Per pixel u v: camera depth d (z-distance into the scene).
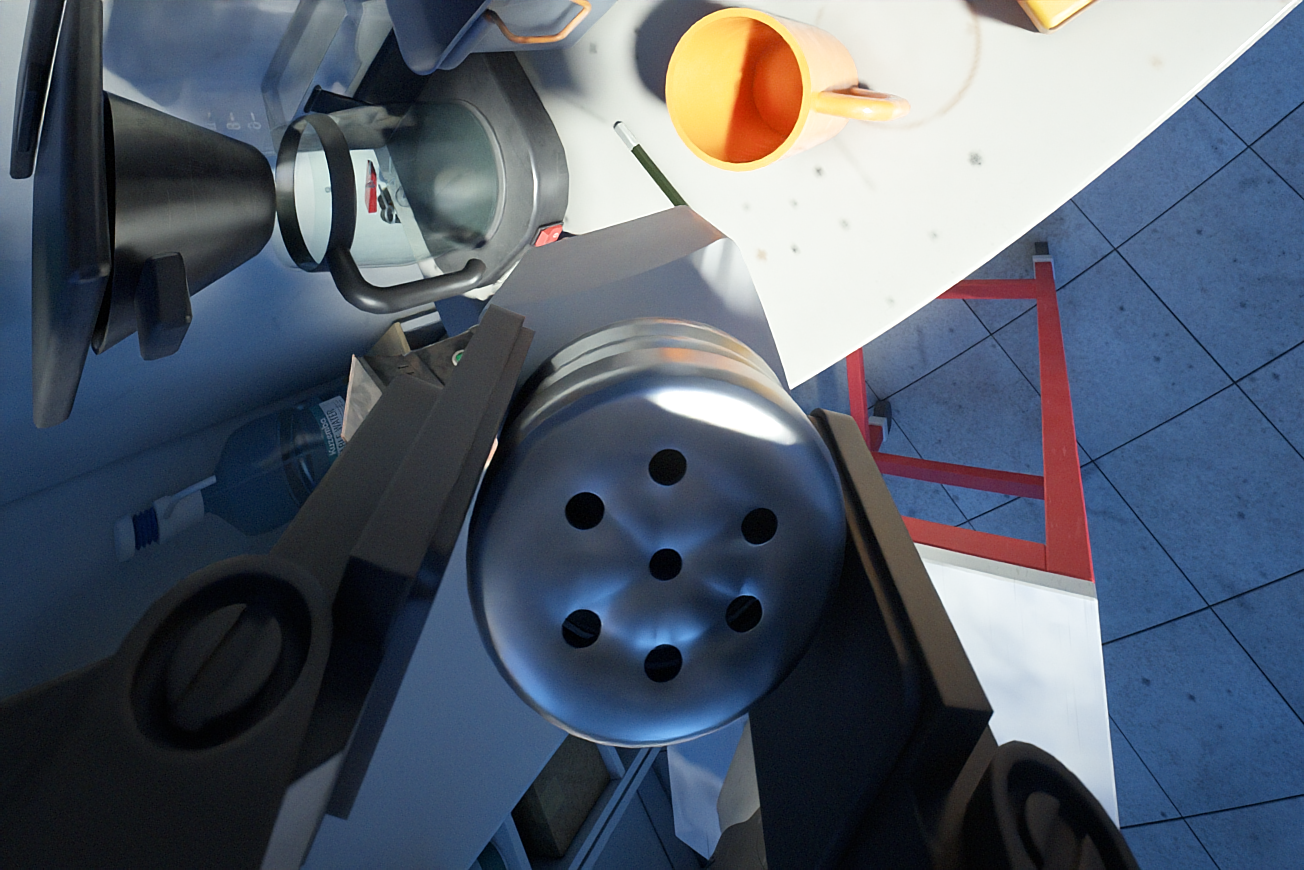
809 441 0.051
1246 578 0.713
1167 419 0.815
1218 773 0.680
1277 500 0.712
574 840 0.848
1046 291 0.767
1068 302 0.933
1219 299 0.803
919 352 1.065
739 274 0.086
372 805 0.642
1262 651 0.684
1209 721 0.700
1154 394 0.832
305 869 0.563
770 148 0.309
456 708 0.784
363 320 1.293
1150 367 0.843
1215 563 0.739
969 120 0.296
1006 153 0.283
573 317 0.075
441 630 0.858
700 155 0.280
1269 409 0.739
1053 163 0.269
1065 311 0.933
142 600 0.937
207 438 1.216
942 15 0.311
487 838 0.681
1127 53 0.256
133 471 1.074
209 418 1.198
